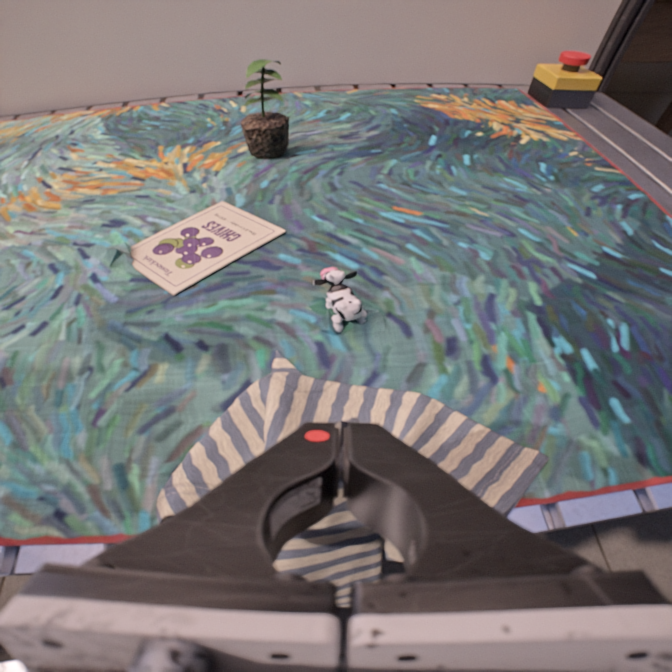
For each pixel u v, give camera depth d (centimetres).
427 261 34.0
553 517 22.0
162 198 40.5
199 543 7.1
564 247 35.3
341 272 28.4
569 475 22.6
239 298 31.5
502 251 34.8
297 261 34.1
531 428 24.6
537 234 36.4
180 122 52.7
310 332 29.5
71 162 46.5
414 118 52.0
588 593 5.1
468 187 41.1
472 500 8.4
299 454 10.3
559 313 30.3
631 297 31.4
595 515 21.2
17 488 22.3
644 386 26.2
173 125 52.2
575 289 32.0
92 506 21.8
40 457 23.6
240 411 24.7
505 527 7.5
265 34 52.9
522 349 28.3
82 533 20.8
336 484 10.6
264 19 51.1
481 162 44.6
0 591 74.4
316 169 43.4
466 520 7.8
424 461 9.9
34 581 5.2
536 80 56.7
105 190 42.1
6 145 51.0
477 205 39.1
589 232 36.7
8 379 27.1
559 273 33.0
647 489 22.0
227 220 37.3
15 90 55.3
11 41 49.7
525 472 22.7
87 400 26.2
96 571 5.4
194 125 51.8
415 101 56.3
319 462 9.9
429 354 28.2
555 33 55.2
